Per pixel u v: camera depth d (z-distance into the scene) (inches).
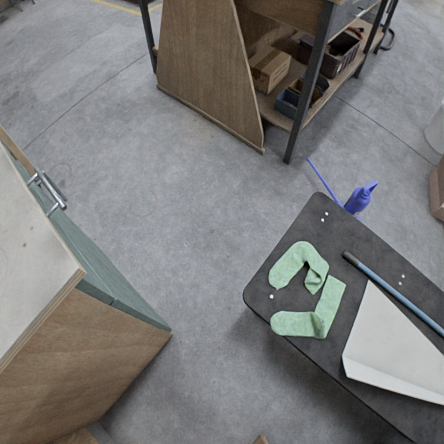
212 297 45.67
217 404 38.08
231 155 58.72
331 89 56.69
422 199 53.85
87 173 57.37
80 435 29.21
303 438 35.27
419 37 90.62
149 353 36.96
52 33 91.27
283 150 59.34
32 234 12.99
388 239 49.74
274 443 35.16
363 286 33.41
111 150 60.08
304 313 31.74
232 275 47.32
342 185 55.32
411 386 26.61
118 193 54.88
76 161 59.02
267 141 60.48
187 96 62.79
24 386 13.79
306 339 30.81
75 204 53.90
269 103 54.00
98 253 35.18
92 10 98.22
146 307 33.96
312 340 30.72
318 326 29.48
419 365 28.18
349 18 35.92
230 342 42.38
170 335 41.43
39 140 62.79
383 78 73.53
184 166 57.56
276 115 52.41
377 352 29.43
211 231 50.98
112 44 82.04
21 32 96.43
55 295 11.69
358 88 70.34
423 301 32.01
